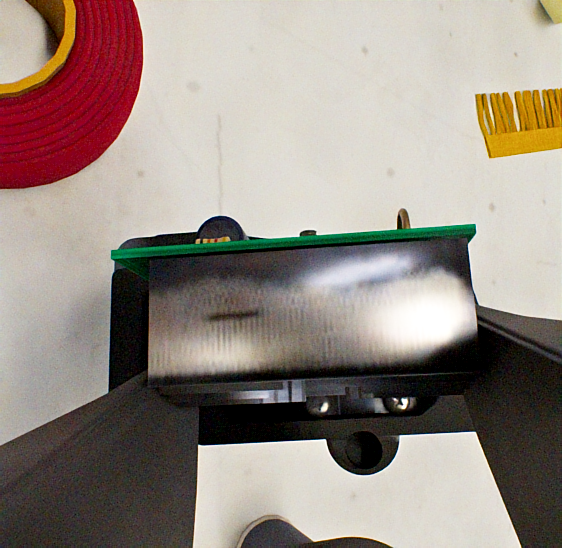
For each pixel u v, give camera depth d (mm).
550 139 360
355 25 304
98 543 68
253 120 272
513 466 83
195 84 261
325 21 295
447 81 329
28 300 222
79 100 206
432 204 316
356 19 304
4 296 219
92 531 68
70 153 203
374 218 298
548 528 74
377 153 303
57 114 202
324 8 296
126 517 76
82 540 65
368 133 301
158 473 89
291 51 285
